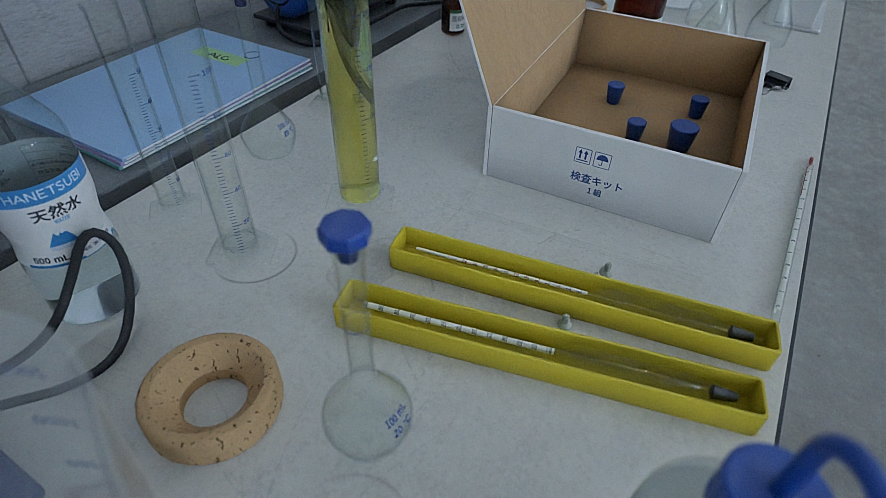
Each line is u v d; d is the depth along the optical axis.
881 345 1.372
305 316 0.455
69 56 0.838
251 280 0.484
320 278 0.488
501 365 0.414
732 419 0.378
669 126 0.696
